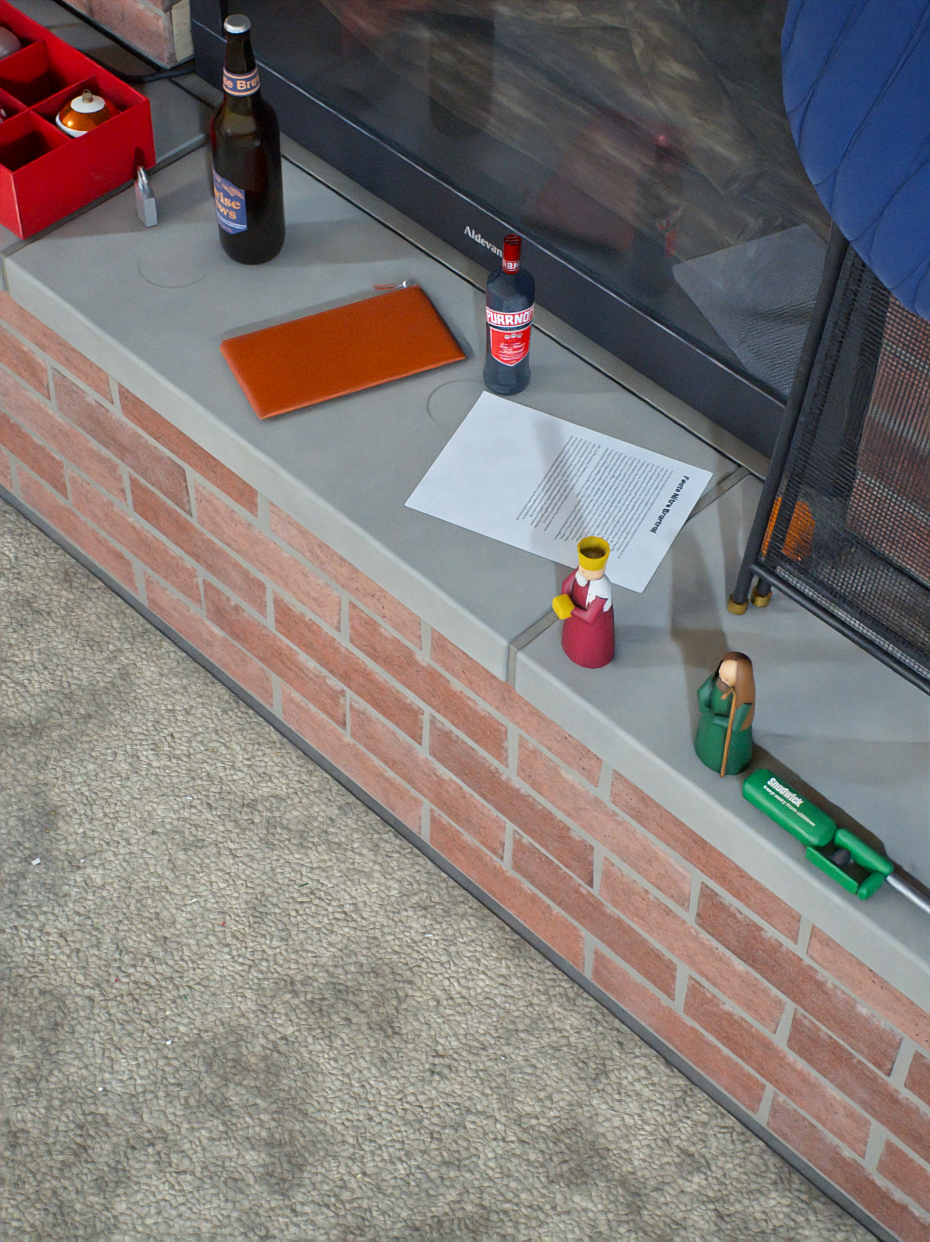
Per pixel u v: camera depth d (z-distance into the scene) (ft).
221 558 7.026
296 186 7.045
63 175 6.828
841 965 5.667
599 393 6.475
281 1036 6.617
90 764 7.239
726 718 5.472
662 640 5.892
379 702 6.759
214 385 6.474
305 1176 6.336
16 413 7.557
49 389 7.285
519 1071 6.555
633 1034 6.639
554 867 6.515
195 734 7.322
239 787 7.189
